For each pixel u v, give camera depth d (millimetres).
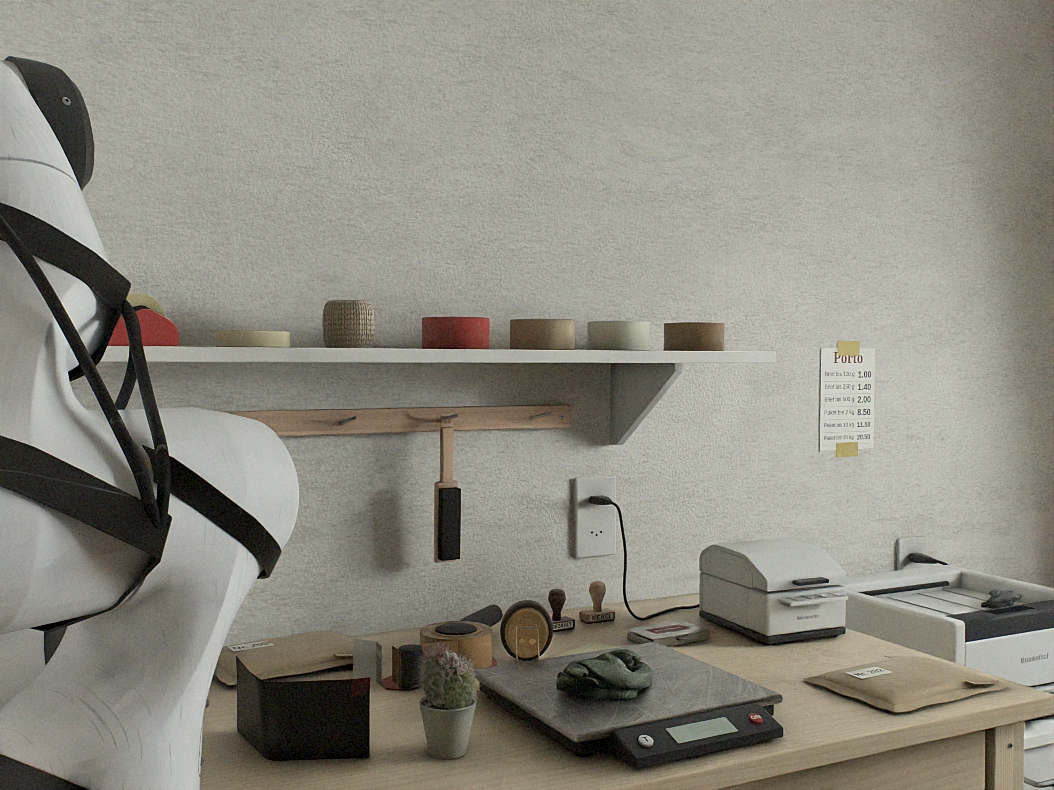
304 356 1406
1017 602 2000
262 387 1613
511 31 1784
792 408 2103
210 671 582
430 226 1730
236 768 1139
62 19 1467
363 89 1669
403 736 1234
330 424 1644
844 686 1401
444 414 1701
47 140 617
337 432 1649
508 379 1807
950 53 2266
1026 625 1786
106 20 1493
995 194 2349
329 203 1650
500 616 1686
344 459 1677
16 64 723
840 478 2170
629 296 1915
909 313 2242
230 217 1581
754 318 2050
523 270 1812
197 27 1549
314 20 1629
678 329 1792
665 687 1312
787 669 1506
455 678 1150
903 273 2229
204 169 1561
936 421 2292
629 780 1108
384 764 1149
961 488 2336
